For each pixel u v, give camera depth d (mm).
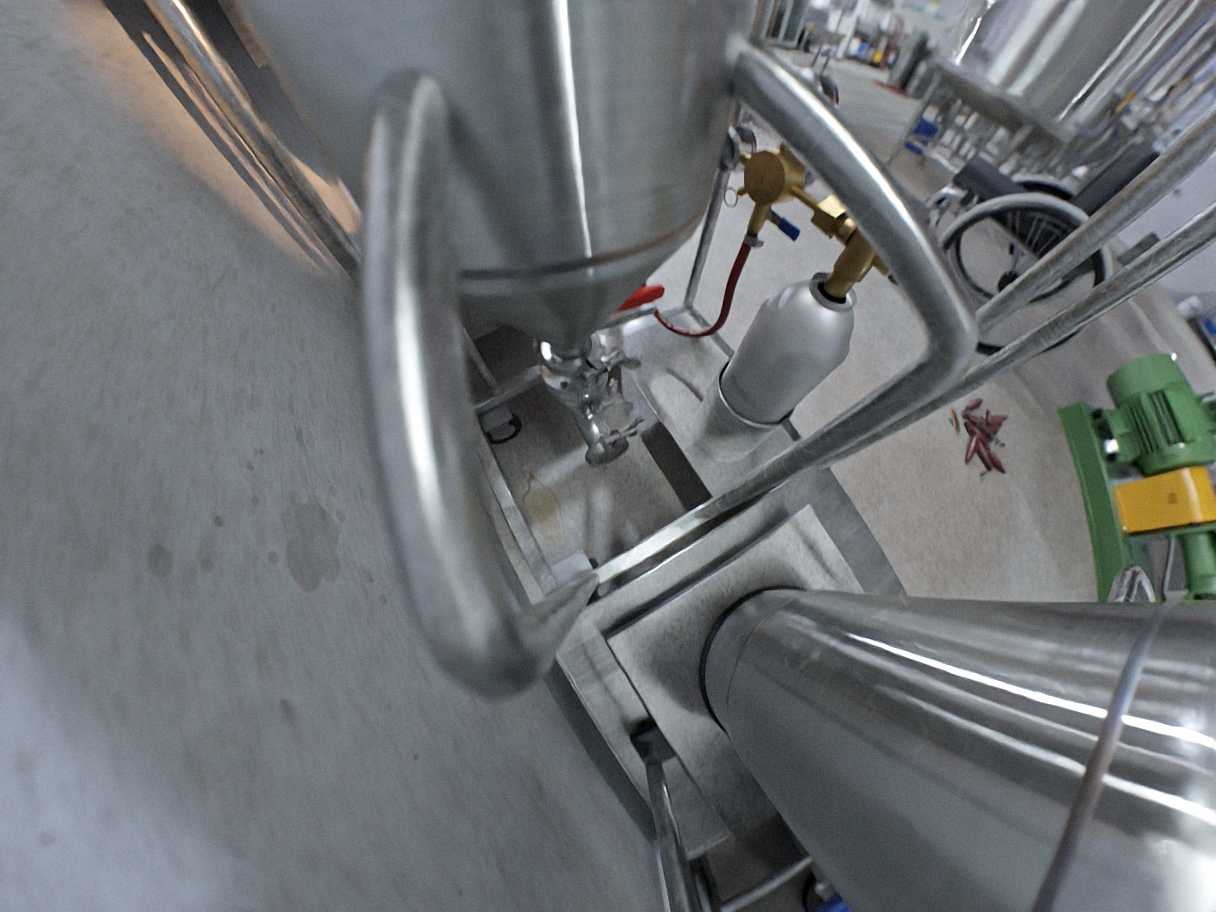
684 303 684
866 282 987
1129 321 1241
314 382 270
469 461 59
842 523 540
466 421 59
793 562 448
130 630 59
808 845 129
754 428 433
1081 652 62
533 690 401
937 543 676
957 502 712
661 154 84
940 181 1506
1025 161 972
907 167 1512
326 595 178
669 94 66
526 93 56
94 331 67
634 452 752
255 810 65
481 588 56
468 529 56
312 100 50
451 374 56
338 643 165
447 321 56
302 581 163
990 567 648
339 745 122
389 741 154
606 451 401
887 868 72
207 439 130
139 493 81
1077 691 53
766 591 422
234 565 121
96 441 65
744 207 1112
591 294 141
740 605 415
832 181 85
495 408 650
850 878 87
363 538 251
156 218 104
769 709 214
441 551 52
